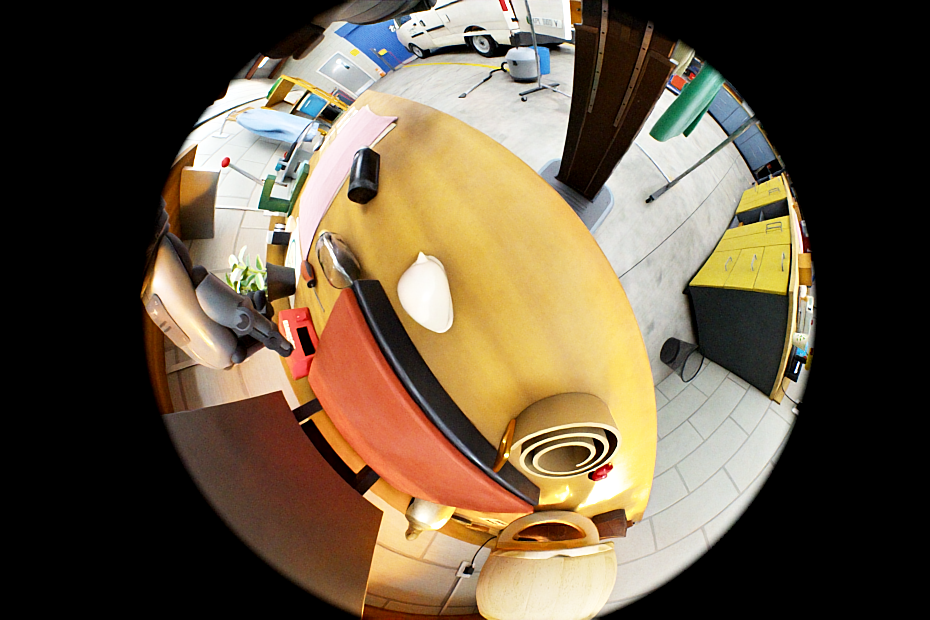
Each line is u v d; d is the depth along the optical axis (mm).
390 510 182
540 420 87
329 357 130
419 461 111
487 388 122
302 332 189
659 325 693
